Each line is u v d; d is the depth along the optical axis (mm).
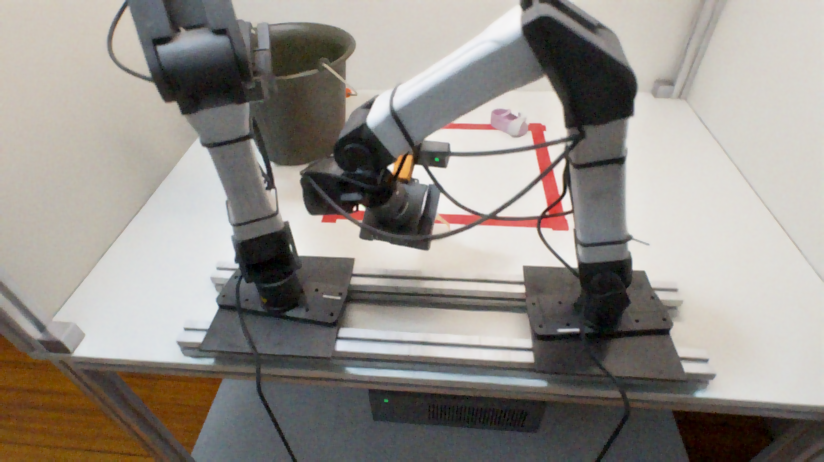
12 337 688
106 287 812
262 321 689
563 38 379
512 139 1127
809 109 815
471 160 1066
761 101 942
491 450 1173
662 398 641
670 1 1125
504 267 816
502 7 1168
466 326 727
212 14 435
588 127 442
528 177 1010
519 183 995
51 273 761
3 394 1589
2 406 1556
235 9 1232
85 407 1543
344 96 1054
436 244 865
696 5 1126
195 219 941
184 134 1123
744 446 1384
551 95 1289
